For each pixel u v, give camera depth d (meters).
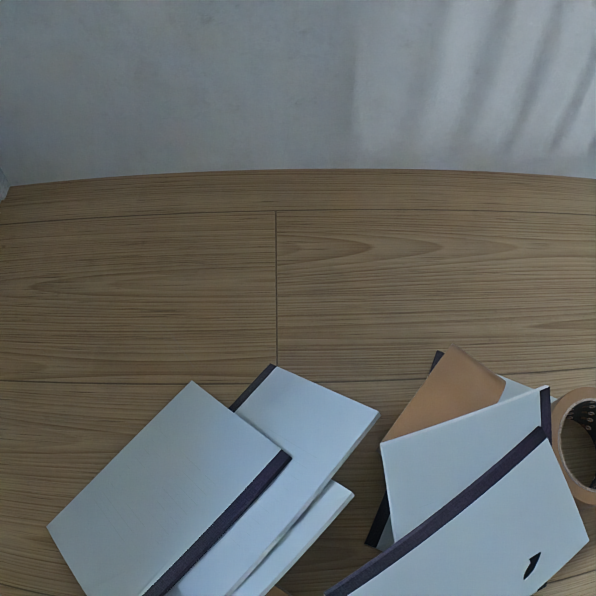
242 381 0.439
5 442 0.406
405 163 0.559
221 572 0.299
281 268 0.498
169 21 0.397
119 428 0.416
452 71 0.447
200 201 0.543
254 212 0.534
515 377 0.437
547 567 0.320
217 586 0.291
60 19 0.379
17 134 0.494
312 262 0.501
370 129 0.516
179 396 0.423
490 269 0.497
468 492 0.302
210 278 0.493
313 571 0.358
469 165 0.560
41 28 0.384
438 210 0.536
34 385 0.435
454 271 0.496
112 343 0.457
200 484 0.353
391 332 0.462
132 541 0.334
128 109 0.481
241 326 0.466
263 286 0.488
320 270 0.497
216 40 0.418
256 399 0.415
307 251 0.508
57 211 0.541
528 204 0.543
